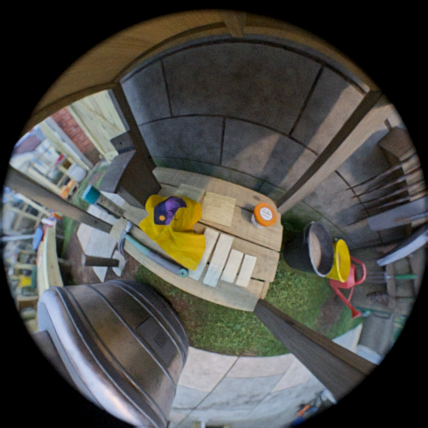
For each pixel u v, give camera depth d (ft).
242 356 0.768
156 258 0.810
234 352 0.828
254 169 1.141
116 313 0.358
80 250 1.247
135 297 0.726
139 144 0.871
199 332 1.028
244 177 1.343
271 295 1.299
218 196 1.139
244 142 0.848
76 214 0.392
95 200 0.564
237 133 0.773
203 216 1.044
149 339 0.373
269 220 0.886
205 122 0.736
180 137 0.992
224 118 0.650
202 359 0.737
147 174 0.874
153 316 0.662
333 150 0.254
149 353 0.251
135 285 0.944
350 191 0.460
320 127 0.279
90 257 0.702
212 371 0.578
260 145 0.801
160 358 0.269
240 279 0.840
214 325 1.092
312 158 0.580
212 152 1.129
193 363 0.670
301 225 1.645
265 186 1.318
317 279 1.322
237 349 0.860
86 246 1.335
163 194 1.190
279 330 0.322
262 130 0.633
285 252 1.533
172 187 1.237
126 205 1.121
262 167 1.056
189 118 0.708
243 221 1.079
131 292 0.769
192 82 0.295
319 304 1.056
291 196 0.878
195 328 1.059
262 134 0.674
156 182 1.082
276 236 1.024
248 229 1.045
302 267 1.071
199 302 1.262
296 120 0.372
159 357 0.273
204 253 0.884
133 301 0.651
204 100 0.482
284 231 1.762
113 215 0.897
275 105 0.346
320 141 0.381
